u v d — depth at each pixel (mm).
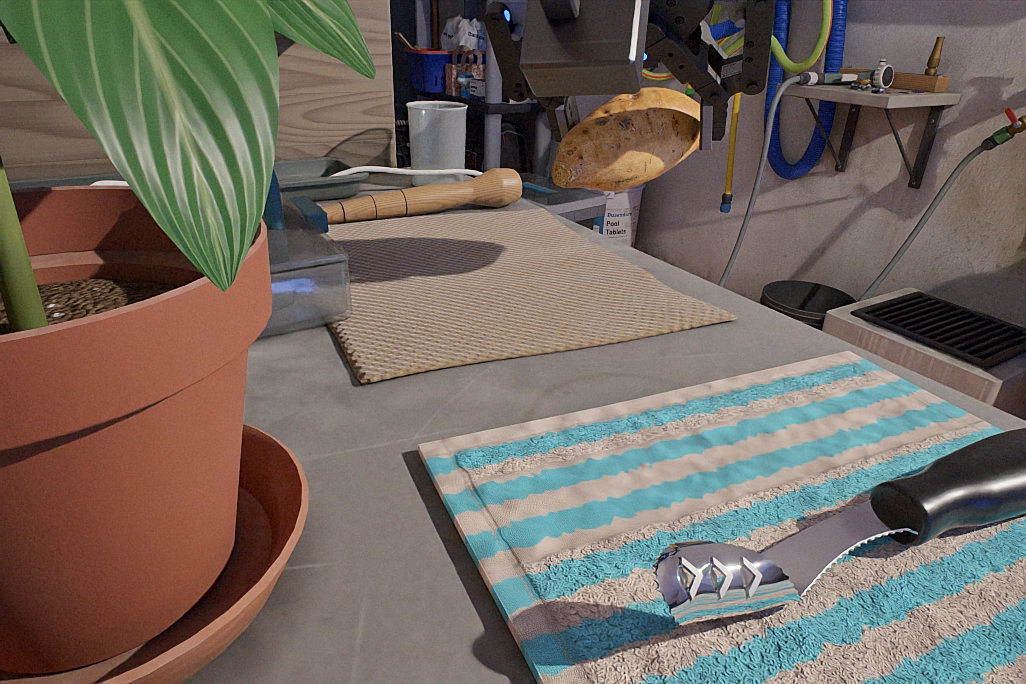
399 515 221
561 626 177
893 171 2001
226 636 164
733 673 166
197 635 152
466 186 551
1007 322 1769
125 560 149
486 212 555
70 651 156
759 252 2487
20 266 148
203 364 136
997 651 174
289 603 187
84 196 195
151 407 135
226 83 61
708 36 337
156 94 57
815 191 2235
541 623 178
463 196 549
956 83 1807
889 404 288
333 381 299
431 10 4256
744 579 170
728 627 179
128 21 57
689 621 164
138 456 138
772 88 2245
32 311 152
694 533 211
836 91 1755
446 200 543
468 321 358
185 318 129
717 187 2594
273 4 96
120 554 147
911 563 202
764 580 171
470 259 449
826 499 228
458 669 170
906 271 2025
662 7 304
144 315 121
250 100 63
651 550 204
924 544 210
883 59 1888
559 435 258
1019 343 1684
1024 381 1571
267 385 294
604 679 164
